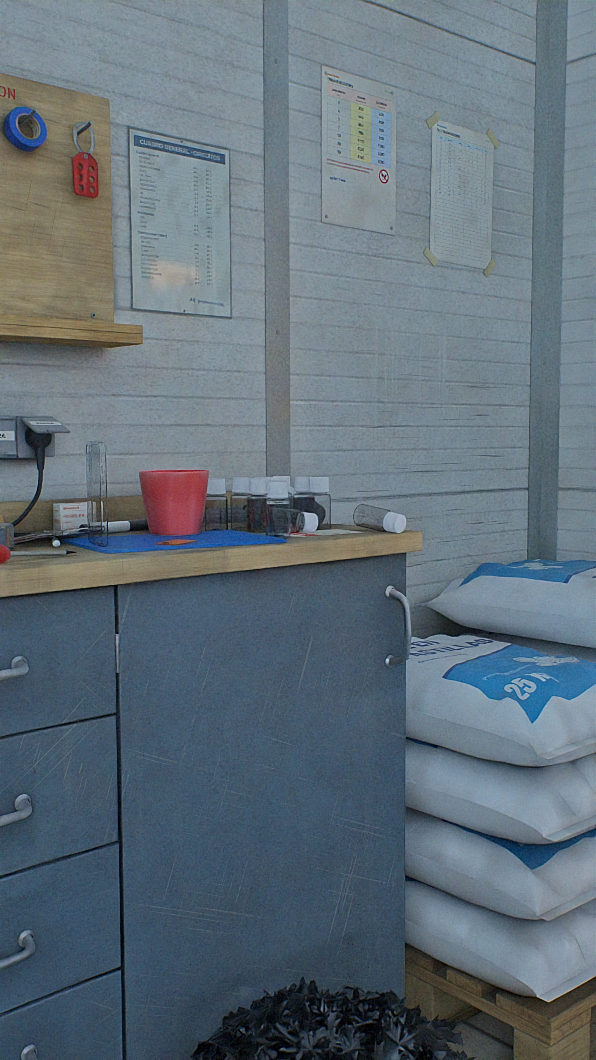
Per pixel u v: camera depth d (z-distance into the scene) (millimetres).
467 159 2366
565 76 2503
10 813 1234
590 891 1725
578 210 2500
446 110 2313
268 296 2016
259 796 1535
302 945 1611
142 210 1820
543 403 2605
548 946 1718
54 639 1299
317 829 1616
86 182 1677
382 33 2172
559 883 1711
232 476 1988
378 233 2202
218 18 1901
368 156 2165
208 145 1906
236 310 1970
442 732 1781
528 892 1662
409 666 1889
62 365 1742
